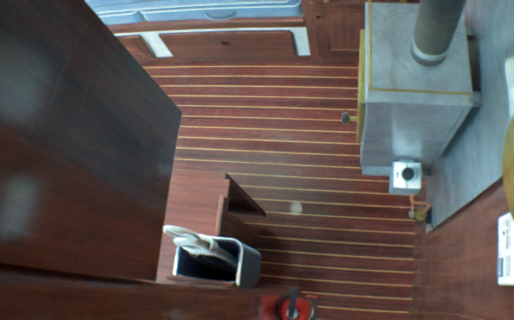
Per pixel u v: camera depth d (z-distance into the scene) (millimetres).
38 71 242
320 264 1761
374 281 1698
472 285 844
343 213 1811
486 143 778
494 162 724
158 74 2202
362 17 1656
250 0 1693
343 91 1987
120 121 345
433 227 1261
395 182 1120
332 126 1943
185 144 2045
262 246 1828
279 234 1832
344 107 1961
